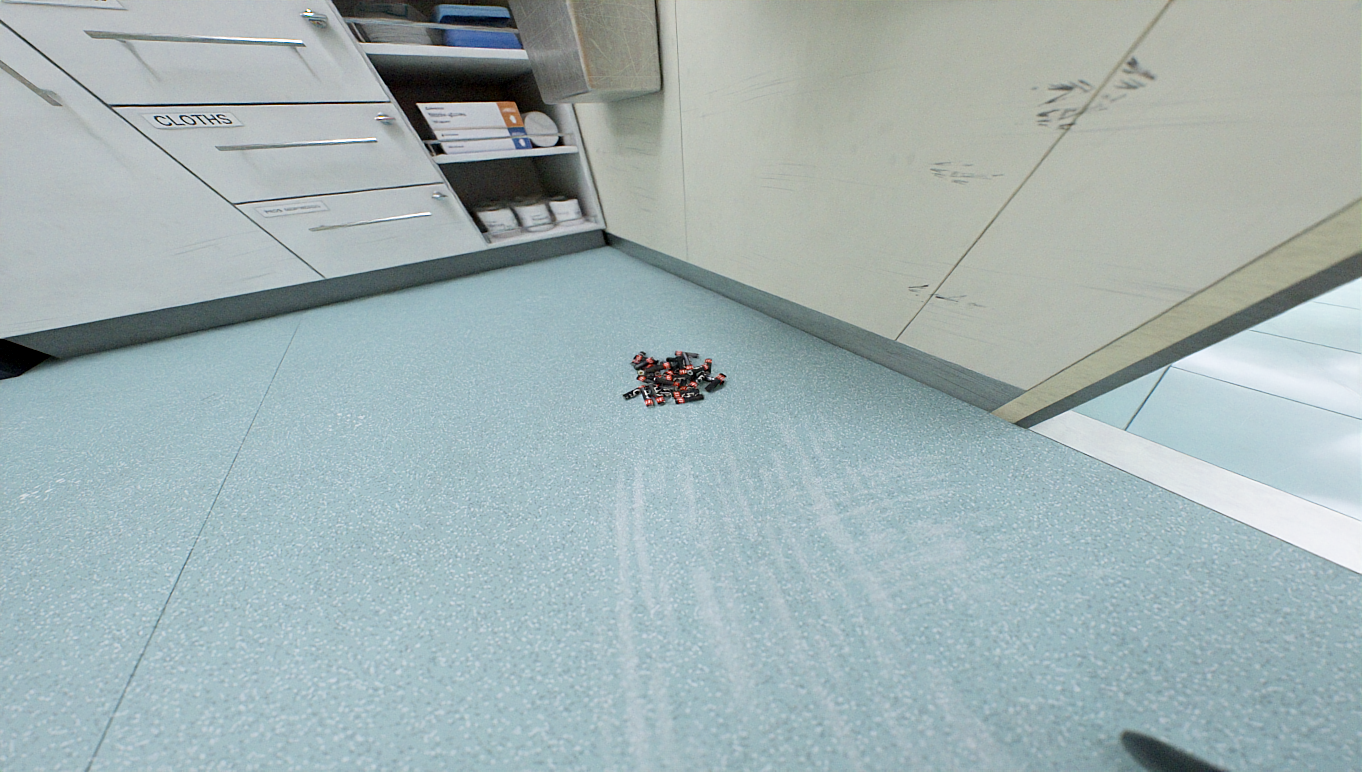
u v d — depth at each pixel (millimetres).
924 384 523
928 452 417
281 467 448
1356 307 646
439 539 356
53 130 517
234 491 420
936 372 494
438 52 677
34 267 596
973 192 344
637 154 768
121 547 366
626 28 498
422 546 351
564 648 275
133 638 295
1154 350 307
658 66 556
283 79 593
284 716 250
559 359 632
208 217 660
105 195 582
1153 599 283
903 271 447
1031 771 212
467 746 233
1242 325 262
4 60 463
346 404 552
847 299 545
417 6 895
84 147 540
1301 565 298
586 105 816
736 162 559
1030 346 383
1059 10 246
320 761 231
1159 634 264
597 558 332
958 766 215
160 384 628
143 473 451
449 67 788
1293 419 432
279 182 677
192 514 396
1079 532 330
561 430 479
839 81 379
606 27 486
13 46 460
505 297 894
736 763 221
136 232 627
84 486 438
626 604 298
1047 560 311
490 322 775
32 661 285
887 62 337
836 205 466
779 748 225
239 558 350
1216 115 223
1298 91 200
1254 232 237
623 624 286
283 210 707
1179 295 279
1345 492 350
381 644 283
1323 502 343
